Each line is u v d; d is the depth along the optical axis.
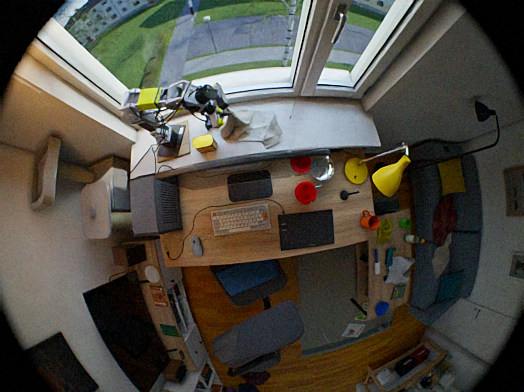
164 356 0.967
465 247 0.974
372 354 1.535
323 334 1.553
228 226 0.873
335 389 1.503
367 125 0.790
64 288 0.459
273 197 0.898
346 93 0.724
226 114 0.608
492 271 0.539
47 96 0.154
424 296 1.182
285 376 1.532
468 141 0.927
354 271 1.593
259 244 0.889
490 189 0.689
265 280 1.131
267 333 0.741
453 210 1.082
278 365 1.544
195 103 0.457
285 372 1.537
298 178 0.902
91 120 0.439
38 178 0.343
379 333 1.547
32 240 0.294
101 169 0.793
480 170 0.823
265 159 0.470
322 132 0.787
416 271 1.401
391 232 1.173
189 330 1.313
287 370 1.539
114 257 0.900
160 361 0.883
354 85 0.681
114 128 0.591
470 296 0.818
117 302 0.757
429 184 1.209
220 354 1.131
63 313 0.366
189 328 1.348
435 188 1.194
